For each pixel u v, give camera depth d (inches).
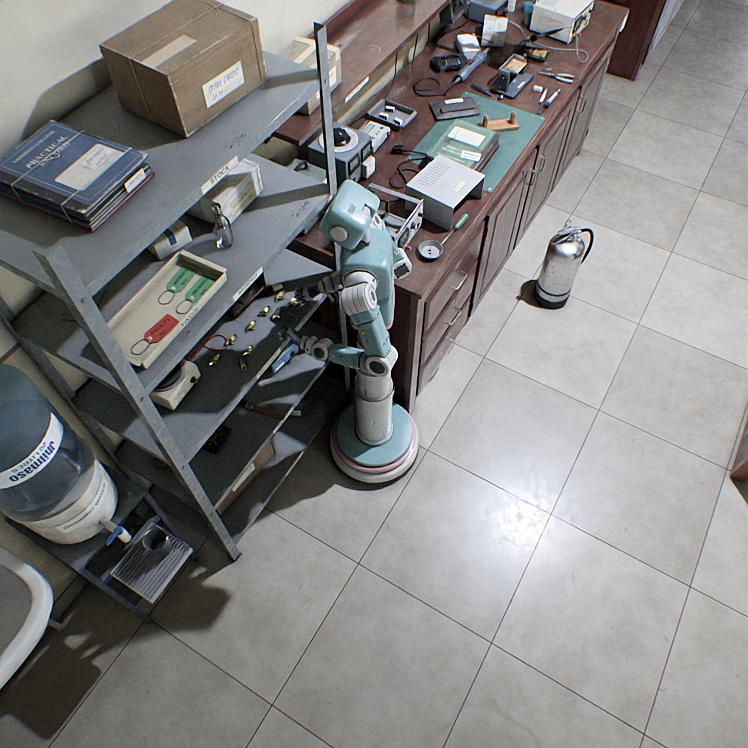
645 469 110.87
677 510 106.73
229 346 82.31
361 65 87.48
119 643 94.72
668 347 125.50
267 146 91.47
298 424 110.09
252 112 60.66
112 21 60.77
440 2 97.03
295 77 63.91
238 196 71.92
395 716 89.58
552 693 91.30
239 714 89.62
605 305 131.37
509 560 101.91
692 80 176.34
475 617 97.04
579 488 108.84
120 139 58.29
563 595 98.92
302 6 84.72
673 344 125.91
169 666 93.01
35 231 51.67
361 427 103.31
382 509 106.56
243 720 89.21
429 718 89.47
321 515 105.92
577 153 157.50
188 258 68.68
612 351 124.89
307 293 82.50
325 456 111.94
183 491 87.15
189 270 68.65
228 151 57.42
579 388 120.08
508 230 120.62
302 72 64.40
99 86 62.63
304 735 88.23
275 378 97.47
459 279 103.35
